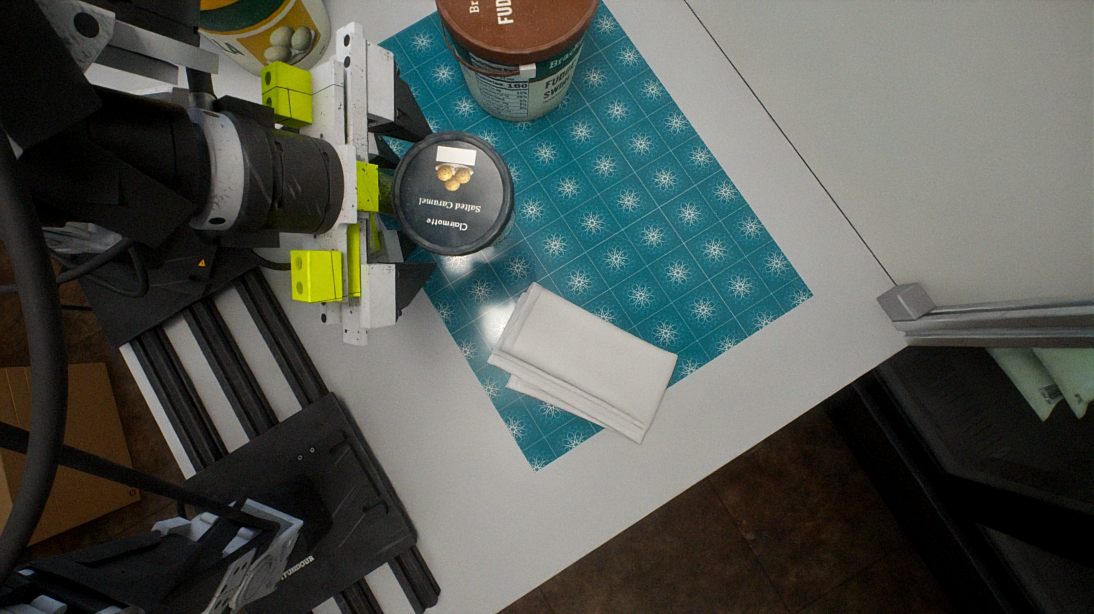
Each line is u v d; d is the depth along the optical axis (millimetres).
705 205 603
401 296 288
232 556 313
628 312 587
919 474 940
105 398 1277
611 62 629
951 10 377
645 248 597
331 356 587
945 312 528
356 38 238
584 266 595
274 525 389
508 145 617
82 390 1221
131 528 1261
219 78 635
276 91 230
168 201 173
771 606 1214
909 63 428
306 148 219
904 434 860
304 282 228
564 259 597
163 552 313
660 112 619
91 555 271
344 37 239
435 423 575
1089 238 380
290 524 446
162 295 563
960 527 923
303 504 487
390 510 528
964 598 1059
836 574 1221
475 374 581
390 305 276
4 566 130
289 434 540
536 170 612
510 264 597
